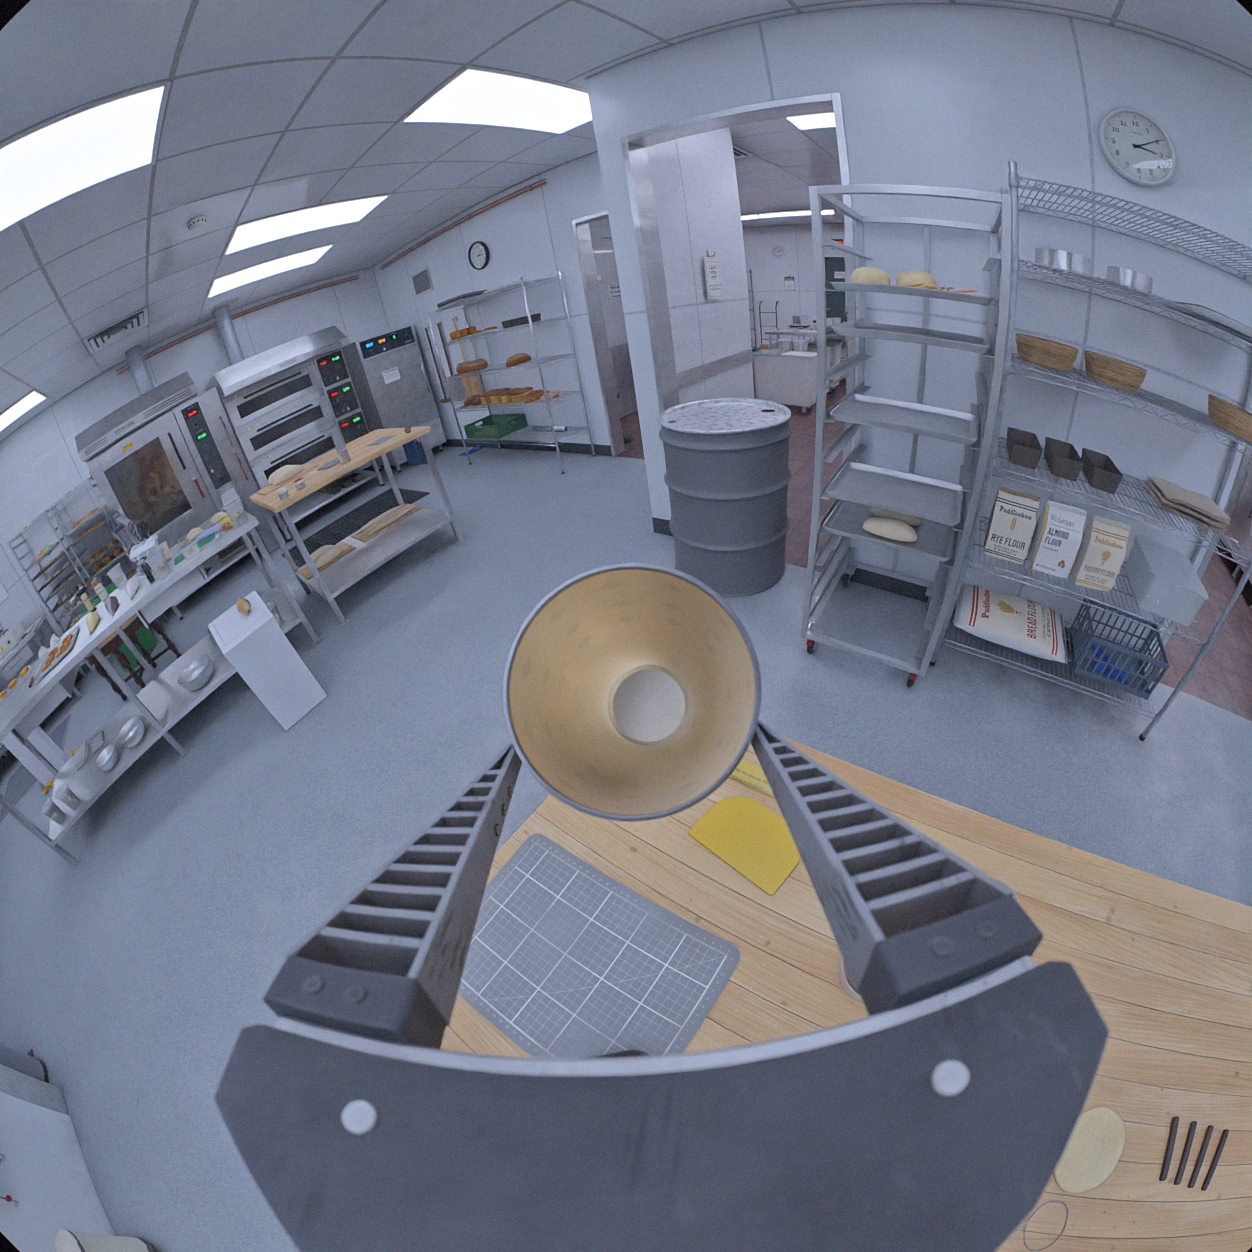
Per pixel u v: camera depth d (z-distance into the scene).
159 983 0.951
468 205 3.160
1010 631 1.546
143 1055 0.687
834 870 0.089
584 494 3.664
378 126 1.249
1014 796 1.272
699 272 2.282
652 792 0.195
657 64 1.116
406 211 2.773
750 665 0.158
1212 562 1.919
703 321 2.472
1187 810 0.942
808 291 7.254
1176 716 1.241
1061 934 0.329
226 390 2.964
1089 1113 0.160
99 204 0.559
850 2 0.573
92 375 2.253
